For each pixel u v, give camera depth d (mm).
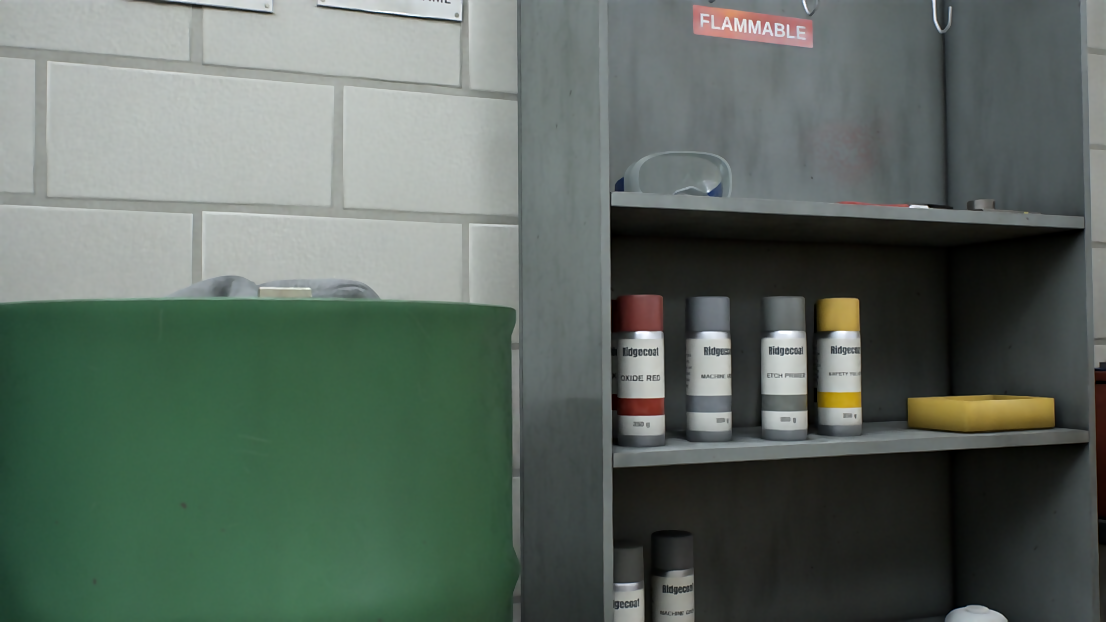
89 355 904
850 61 1861
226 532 893
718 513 1735
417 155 1593
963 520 1890
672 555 1563
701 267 1736
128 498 893
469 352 1037
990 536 1829
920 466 1892
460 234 1615
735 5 1776
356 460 934
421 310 975
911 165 1904
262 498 900
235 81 1498
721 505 1737
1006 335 1796
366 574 937
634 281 1690
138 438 893
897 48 1900
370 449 942
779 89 1804
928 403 1654
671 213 1419
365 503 938
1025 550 1755
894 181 1889
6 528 952
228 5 1491
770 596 1767
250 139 1503
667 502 1700
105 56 1436
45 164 1404
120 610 891
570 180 1431
